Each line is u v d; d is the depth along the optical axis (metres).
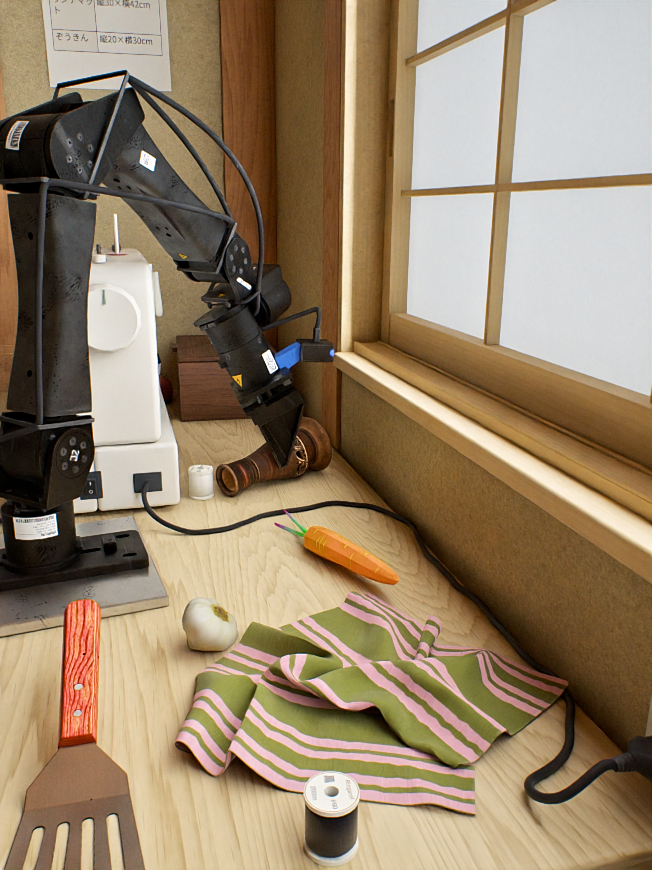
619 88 0.592
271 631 0.603
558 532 0.581
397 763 0.481
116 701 0.545
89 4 1.304
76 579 0.700
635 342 0.594
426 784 0.463
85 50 1.322
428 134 0.946
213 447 1.135
